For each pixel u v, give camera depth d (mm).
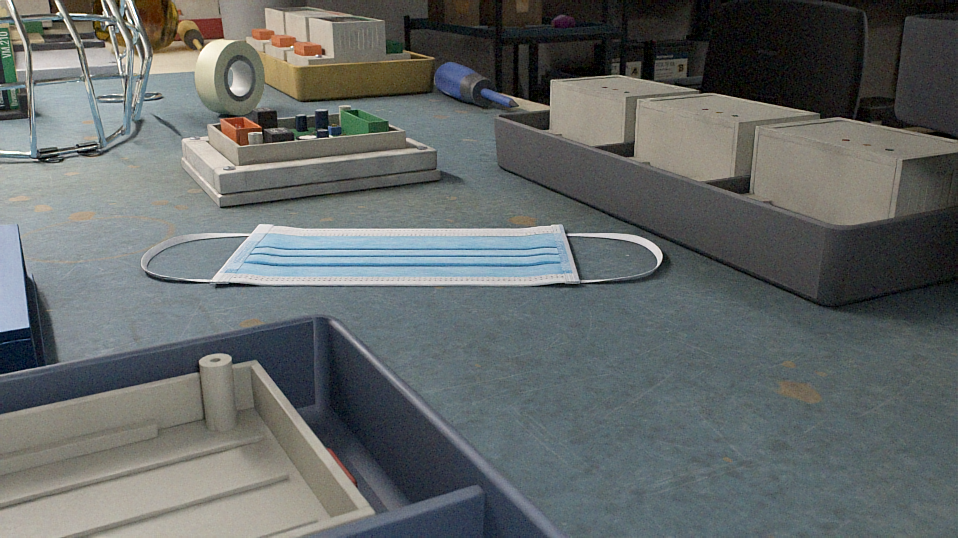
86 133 622
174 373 211
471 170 507
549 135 449
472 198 449
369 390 203
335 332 220
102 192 466
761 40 2092
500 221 411
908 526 191
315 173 453
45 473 190
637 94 452
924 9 4538
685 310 307
